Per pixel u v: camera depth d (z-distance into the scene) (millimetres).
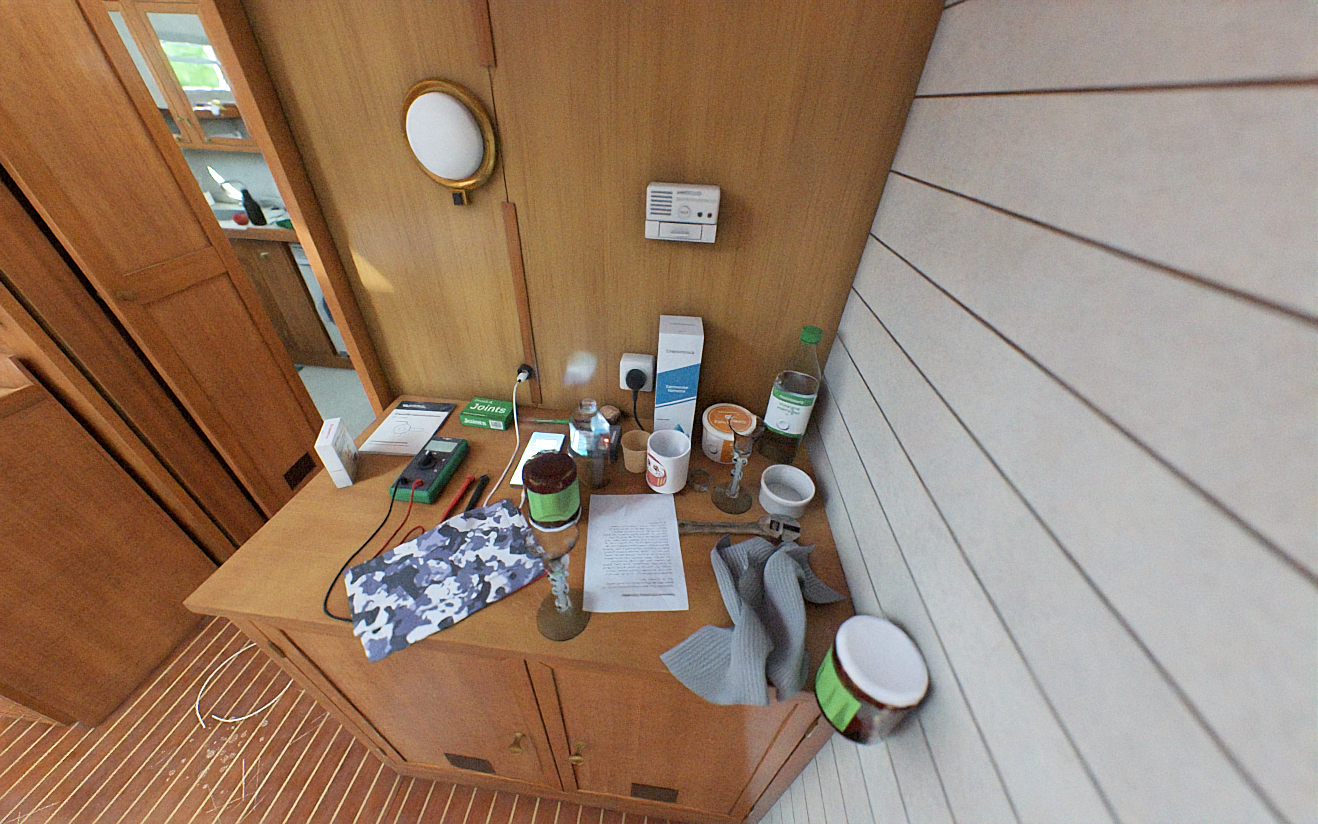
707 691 489
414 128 610
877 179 621
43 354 967
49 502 1027
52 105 940
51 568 1041
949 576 404
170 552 1289
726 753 728
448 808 1052
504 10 558
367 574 592
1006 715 325
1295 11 201
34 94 913
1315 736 174
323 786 1076
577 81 593
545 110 618
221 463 1433
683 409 784
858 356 660
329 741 1151
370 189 711
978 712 353
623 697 638
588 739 768
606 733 738
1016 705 317
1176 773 218
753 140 610
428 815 1040
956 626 388
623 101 601
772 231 678
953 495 409
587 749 802
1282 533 189
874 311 619
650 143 627
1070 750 274
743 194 652
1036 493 317
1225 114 224
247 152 2426
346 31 590
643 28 553
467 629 549
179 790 1060
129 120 1080
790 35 540
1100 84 297
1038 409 322
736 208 665
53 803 1033
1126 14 283
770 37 544
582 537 671
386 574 594
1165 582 231
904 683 407
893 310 562
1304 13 198
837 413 723
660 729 698
